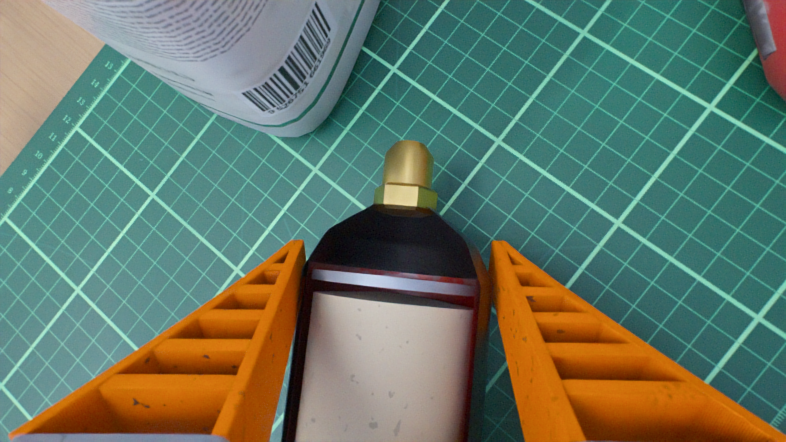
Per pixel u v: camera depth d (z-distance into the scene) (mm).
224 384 95
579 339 115
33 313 205
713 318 158
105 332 197
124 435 84
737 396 154
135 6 97
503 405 166
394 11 193
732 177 162
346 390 123
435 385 124
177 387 95
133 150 206
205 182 198
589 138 172
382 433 120
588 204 169
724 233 160
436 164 181
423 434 122
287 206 190
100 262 202
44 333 202
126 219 203
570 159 173
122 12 100
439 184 180
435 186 180
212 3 106
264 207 192
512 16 184
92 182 208
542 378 97
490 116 180
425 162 147
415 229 166
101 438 84
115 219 204
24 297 206
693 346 158
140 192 203
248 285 127
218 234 194
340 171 188
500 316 136
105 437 84
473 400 127
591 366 104
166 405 97
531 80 179
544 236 171
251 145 197
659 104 170
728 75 167
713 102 166
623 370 104
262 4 119
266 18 123
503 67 182
